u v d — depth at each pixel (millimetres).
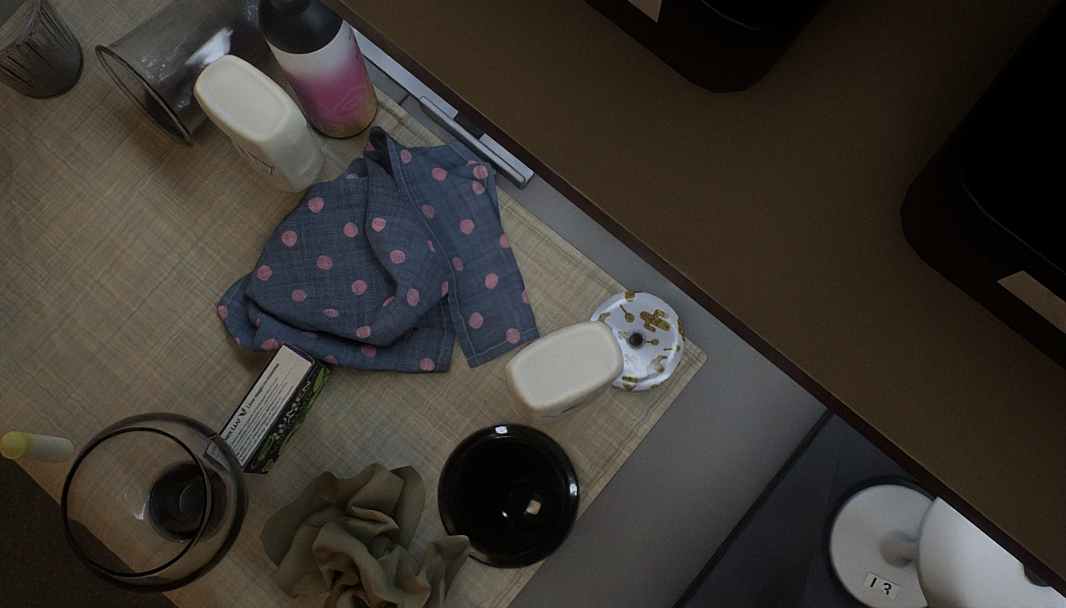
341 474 801
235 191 844
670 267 422
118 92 861
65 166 851
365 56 859
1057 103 425
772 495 760
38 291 832
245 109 704
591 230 834
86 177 849
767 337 414
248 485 801
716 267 419
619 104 433
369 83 804
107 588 1667
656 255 422
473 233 826
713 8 360
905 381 409
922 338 412
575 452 801
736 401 807
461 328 810
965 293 415
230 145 851
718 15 360
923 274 417
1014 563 537
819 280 417
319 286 815
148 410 812
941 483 404
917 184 400
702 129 430
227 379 816
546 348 671
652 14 395
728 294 417
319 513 786
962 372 410
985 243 361
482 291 821
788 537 754
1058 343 387
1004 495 401
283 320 802
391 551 767
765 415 804
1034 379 409
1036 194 418
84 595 1665
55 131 857
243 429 737
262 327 786
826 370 411
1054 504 400
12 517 1690
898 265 418
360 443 805
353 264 817
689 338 816
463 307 814
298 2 651
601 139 430
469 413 808
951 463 403
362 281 814
